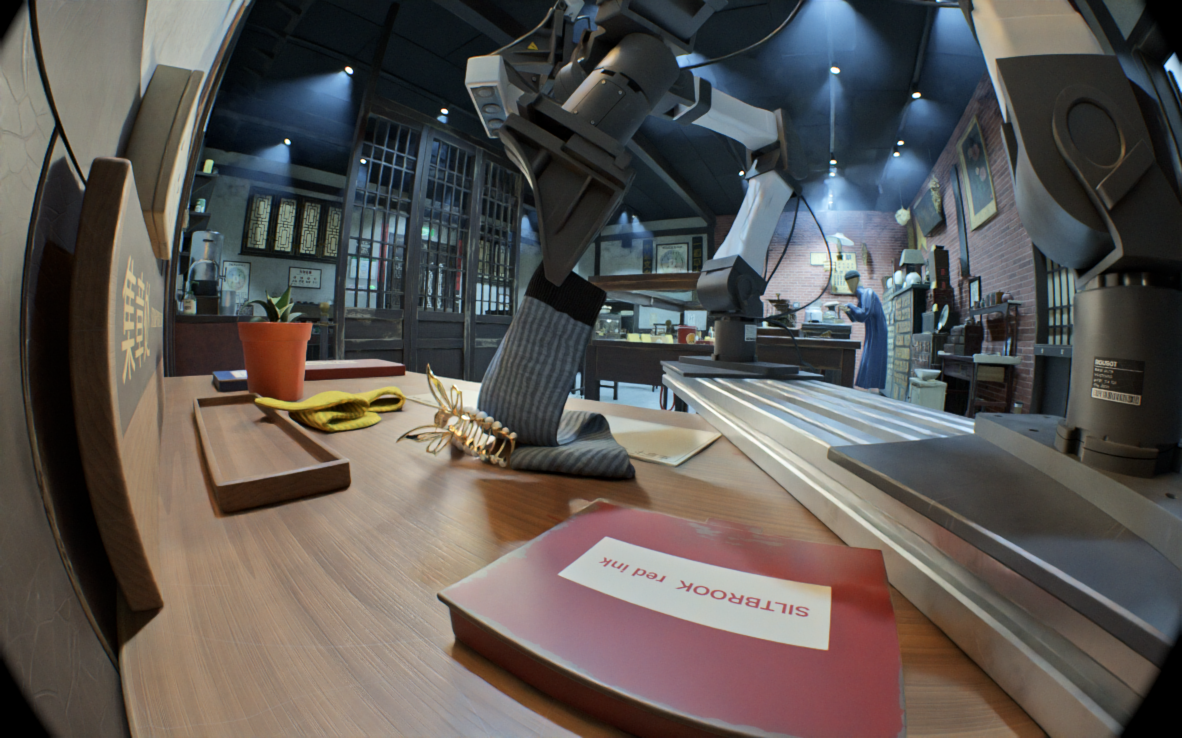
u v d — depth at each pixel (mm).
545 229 271
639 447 301
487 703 70
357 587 108
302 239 4358
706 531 136
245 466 176
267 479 149
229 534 114
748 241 525
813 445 182
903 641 73
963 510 70
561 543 128
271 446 219
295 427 241
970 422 186
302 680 61
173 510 112
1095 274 56
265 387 360
